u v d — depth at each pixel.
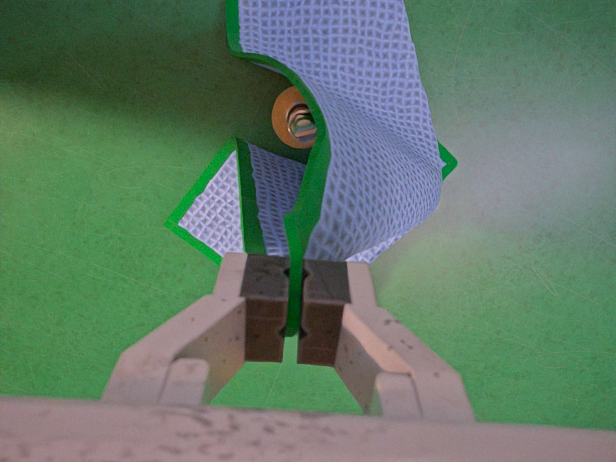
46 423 0.051
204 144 0.308
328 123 0.153
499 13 0.290
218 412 0.055
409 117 0.291
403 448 0.053
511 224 0.332
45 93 0.295
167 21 0.285
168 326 0.077
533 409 0.381
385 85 0.290
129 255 0.329
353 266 0.098
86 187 0.314
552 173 0.322
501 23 0.292
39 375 0.356
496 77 0.302
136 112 0.301
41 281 0.333
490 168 0.320
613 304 0.354
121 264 0.331
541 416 0.383
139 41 0.288
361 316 0.084
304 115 0.149
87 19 0.284
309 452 0.051
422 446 0.053
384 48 0.283
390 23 0.278
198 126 0.304
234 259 0.096
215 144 0.308
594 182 0.325
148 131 0.304
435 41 0.294
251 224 0.184
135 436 0.051
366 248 0.171
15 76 0.292
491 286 0.346
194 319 0.079
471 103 0.306
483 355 0.364
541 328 0.358
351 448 0.052
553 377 0.372
